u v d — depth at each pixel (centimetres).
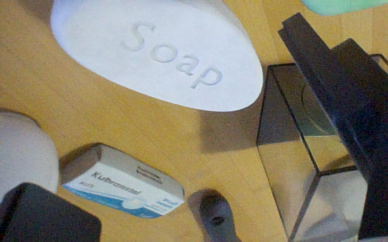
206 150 23.8
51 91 16.9
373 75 6.6
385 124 5.1
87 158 20.1
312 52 6.7
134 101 18.7
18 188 9.6
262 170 27.8
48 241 9.4
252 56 14.8
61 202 10.4
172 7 12.3
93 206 25.4
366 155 5.5
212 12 13.1
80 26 11.3
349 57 7.3
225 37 14.0
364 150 5.6
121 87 17.8
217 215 26.6
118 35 12.3
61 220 10.1
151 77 14.6
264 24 17.1
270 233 38.7
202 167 25.2
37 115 17.7
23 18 13.9
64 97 17.3
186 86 15.4
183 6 12.4
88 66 12.9
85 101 17.9
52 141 17.6
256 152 25.6
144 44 13.2
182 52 14.0
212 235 28.8
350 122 5.4
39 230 9.3
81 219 10.8
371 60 6.9
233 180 27.8
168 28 13.0
